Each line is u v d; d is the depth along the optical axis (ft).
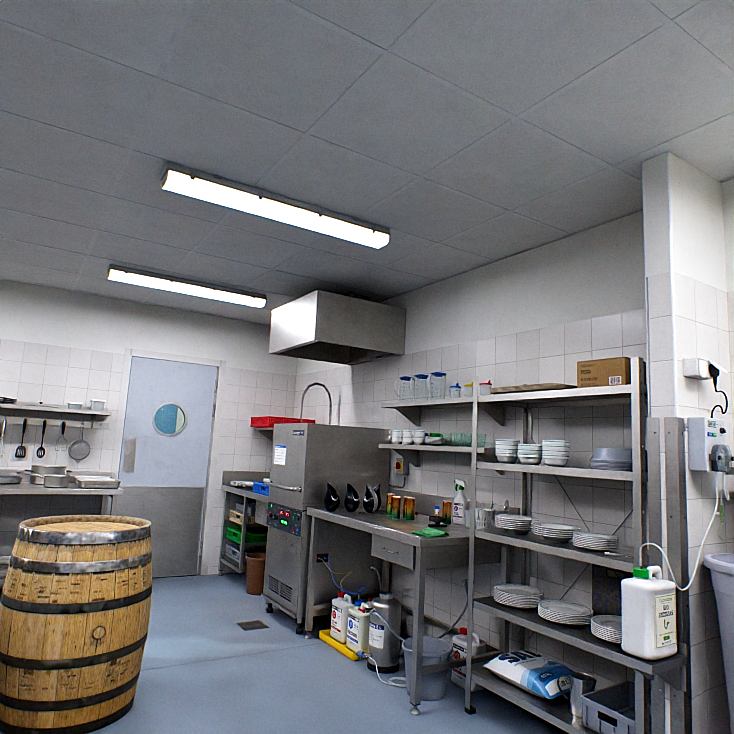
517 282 11.512
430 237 10.994
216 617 13.623
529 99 6.568
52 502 15.808
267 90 6.662
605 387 7.855
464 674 10.220
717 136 7.078
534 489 10.481
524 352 11.116
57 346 16.266
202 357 18.531
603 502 9.231
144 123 7.499
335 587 13.224
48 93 6.925
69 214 10.769
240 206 9.244
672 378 7.047
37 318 16.058
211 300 16.859
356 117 7.119
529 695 8.552
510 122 7.034
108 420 16.807
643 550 7.110
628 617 6.451
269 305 17.098
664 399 7.102
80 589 8.018
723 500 7.359
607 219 9.724
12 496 15.307
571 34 5.513
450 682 10.489
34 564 8.023
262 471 19.261
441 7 5.268
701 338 7.456
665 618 6.376
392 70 6.192
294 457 13.661
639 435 7.315
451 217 10.004
